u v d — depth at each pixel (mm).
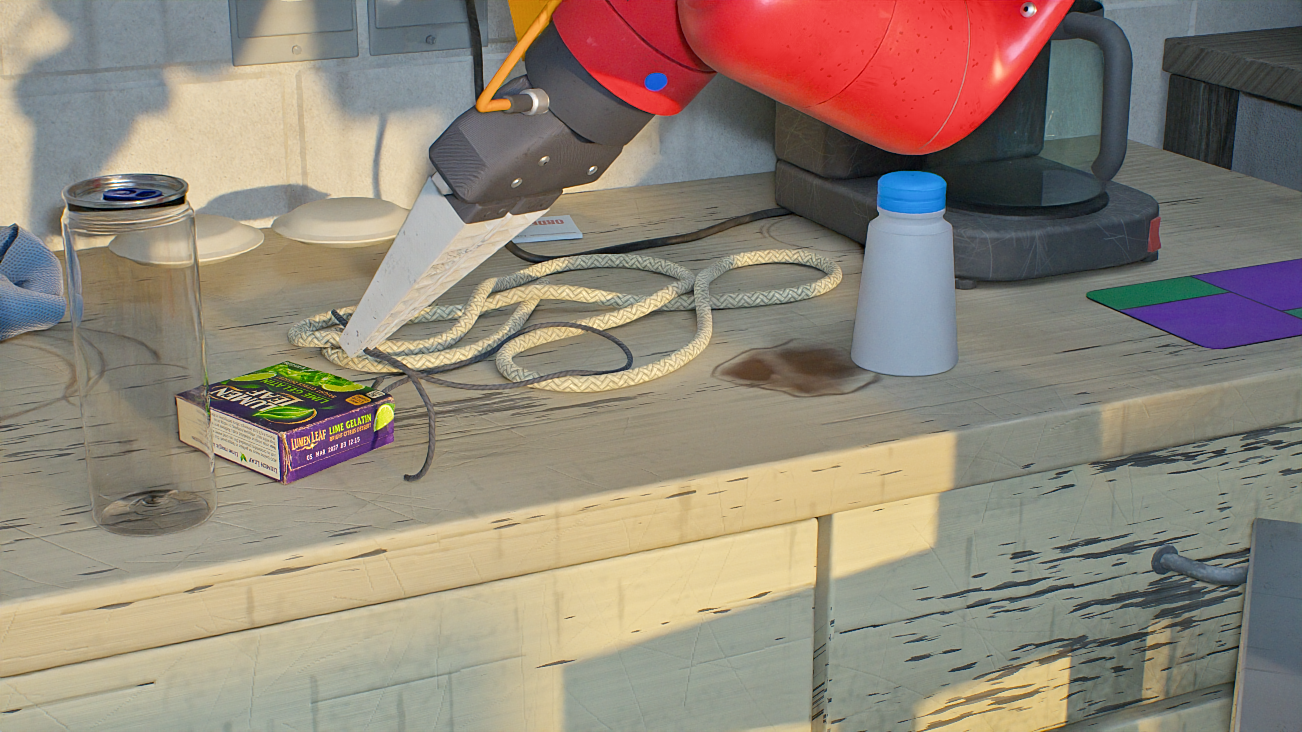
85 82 1314
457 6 1399
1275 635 889
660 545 949
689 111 1516
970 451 1015
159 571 845
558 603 945
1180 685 1152
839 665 1034
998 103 757
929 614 1050
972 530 1045
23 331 1147
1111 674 1124
